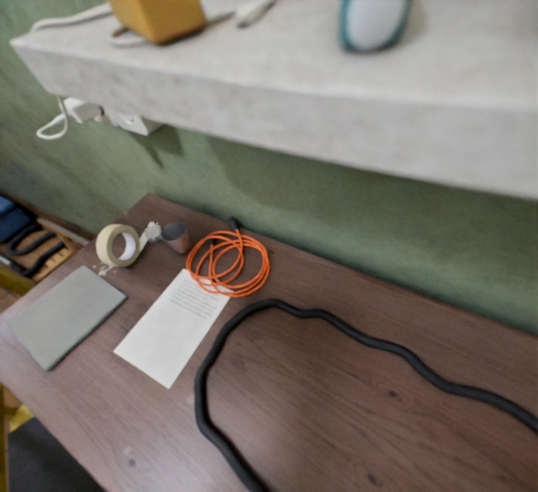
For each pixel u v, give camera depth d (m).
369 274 0.497
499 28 0.138
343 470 0.324
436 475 0.313
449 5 0.165
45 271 1.653
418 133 0.125
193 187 0.587
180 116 0.198
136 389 0.406
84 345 0.460
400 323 0.414
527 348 0.377
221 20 0.214
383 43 0.141
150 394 0.399
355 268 0.505
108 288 0.518
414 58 0.134
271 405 0.370
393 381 0.369
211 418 0.370
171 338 0.445
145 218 0.634
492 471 0.311
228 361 0.411
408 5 0.131
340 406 0.359
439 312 0.417
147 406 0.391
